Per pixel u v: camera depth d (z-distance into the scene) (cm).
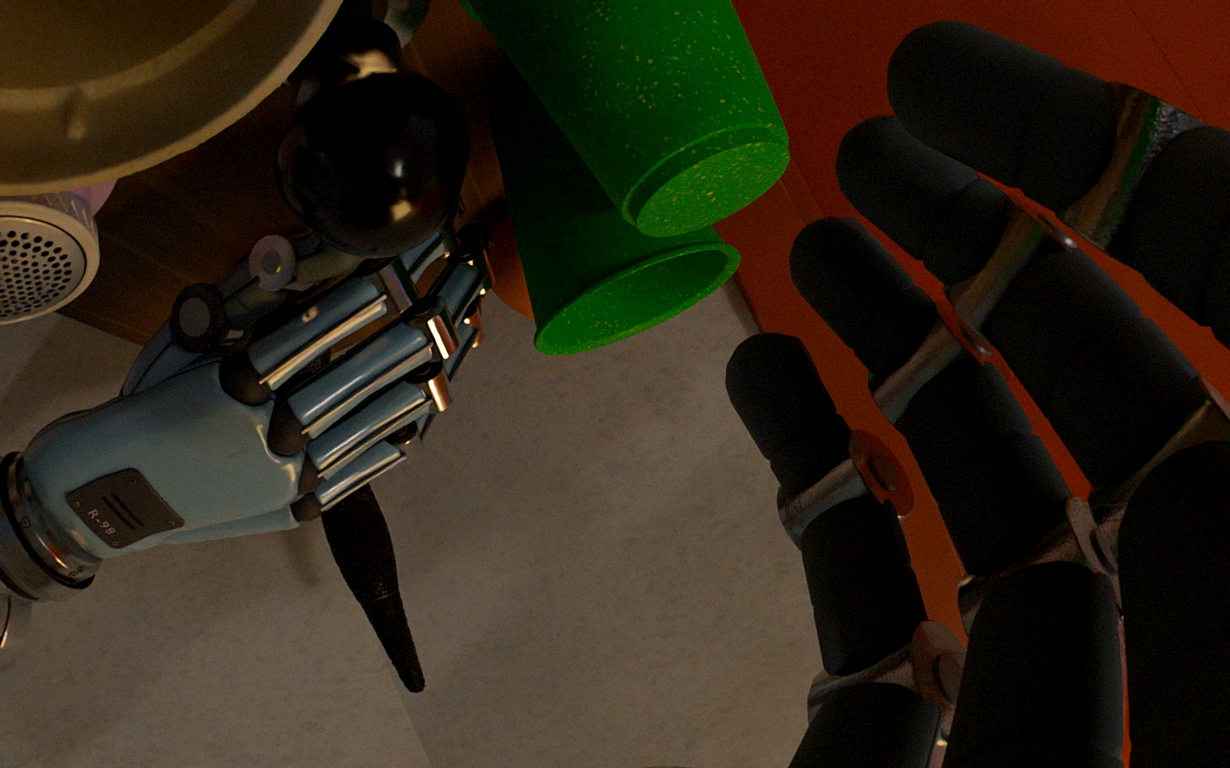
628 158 15.9
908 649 7.0
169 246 24.7
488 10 18.0
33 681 33.8
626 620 41.0
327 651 40.1
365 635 41.0
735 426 43.3
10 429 38.6
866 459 9.2
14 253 12.3
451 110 14.8
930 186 7.4
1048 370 6.0
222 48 9.8
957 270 7.4
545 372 44.3
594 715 39.7
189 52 9.8
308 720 38.4
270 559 41.1
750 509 42.1
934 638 7.3
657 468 42.9
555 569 41.8
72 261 14.0
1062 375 5.8
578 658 40.6
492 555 42.0
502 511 42.6
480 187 32.5
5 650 19.7
